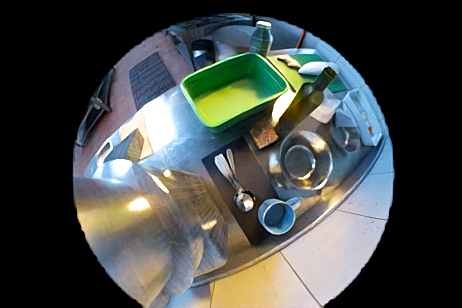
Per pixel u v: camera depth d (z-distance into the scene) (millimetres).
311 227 374
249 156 482
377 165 355
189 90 439
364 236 181
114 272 52
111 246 69
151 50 1386
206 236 230
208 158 481
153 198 165
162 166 482
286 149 475
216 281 359
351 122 436
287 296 184
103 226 72
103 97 1164
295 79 488
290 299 171
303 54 501
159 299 128
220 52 687
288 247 361
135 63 1372
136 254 94
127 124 487
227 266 399
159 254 131
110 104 1329
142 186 166
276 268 299
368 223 201
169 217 165
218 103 492
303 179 474
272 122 492
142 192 165
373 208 222
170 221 164
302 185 435
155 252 125
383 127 390
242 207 449
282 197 478
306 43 549
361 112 499
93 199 78
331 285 138
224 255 243
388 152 301
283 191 479
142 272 88
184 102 495
